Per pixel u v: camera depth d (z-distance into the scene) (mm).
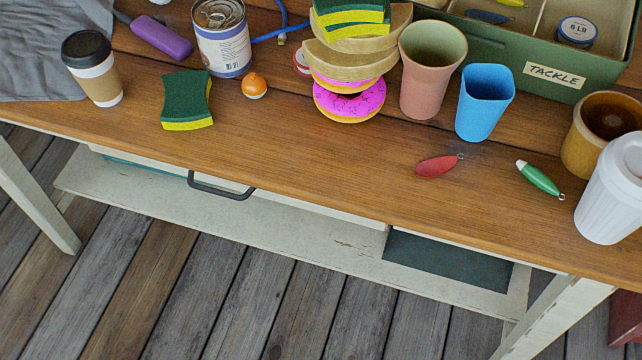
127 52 894
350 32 722
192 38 907
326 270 1487
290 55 886
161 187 1386
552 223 724
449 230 720
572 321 911
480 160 777
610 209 638
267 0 955
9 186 1216
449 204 740
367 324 1408
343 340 1387
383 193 749
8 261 1505
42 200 1312
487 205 739
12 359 1366
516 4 837
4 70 870
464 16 838
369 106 790
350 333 1396
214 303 1440
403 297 1446
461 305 1227
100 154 1440
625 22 807
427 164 769
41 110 829
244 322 1413
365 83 774
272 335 1395
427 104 780
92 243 1533
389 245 1297
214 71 850
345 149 788
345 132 804
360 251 1291
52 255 1514
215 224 1330
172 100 802
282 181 760
